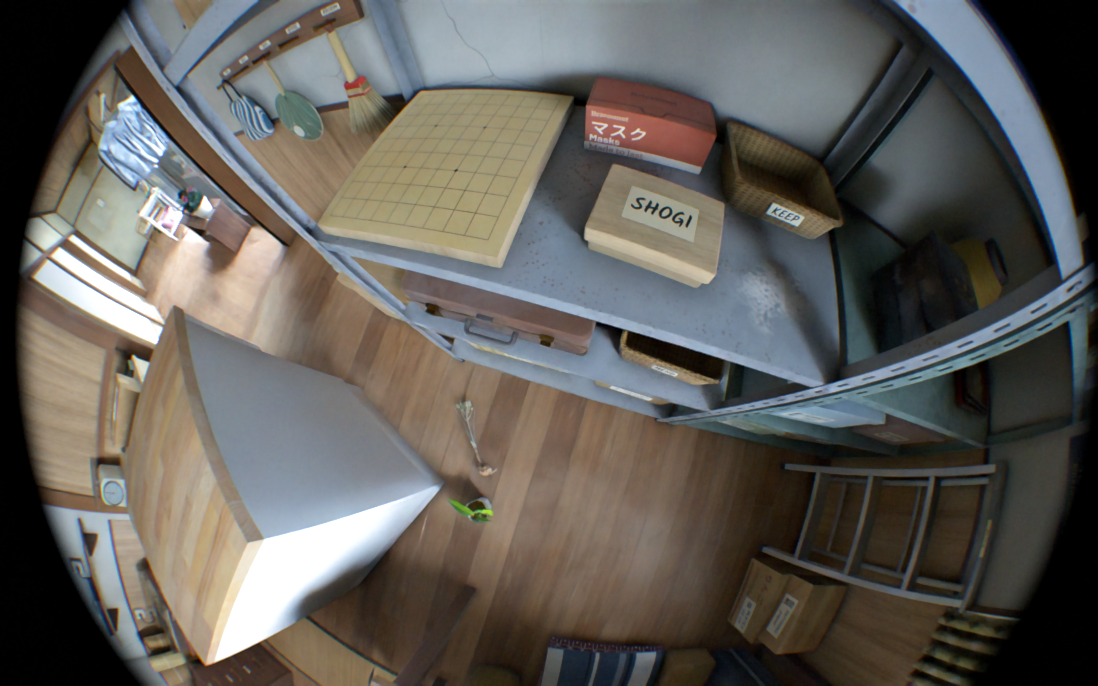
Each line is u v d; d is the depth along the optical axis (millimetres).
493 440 1177
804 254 388
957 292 183
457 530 1067
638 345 758
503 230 366
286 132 660
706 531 1041
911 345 202
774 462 1108
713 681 672
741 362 365
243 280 1457
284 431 548
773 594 735
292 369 806
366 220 382
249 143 706
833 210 344
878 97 205
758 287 371
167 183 1201
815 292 369
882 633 289
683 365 741
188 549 206
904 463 599
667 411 1100
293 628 803
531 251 389
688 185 423
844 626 470
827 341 346
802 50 231
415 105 469
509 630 925
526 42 386
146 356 572
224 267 1513
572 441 1172
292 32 298
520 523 1078
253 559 258
